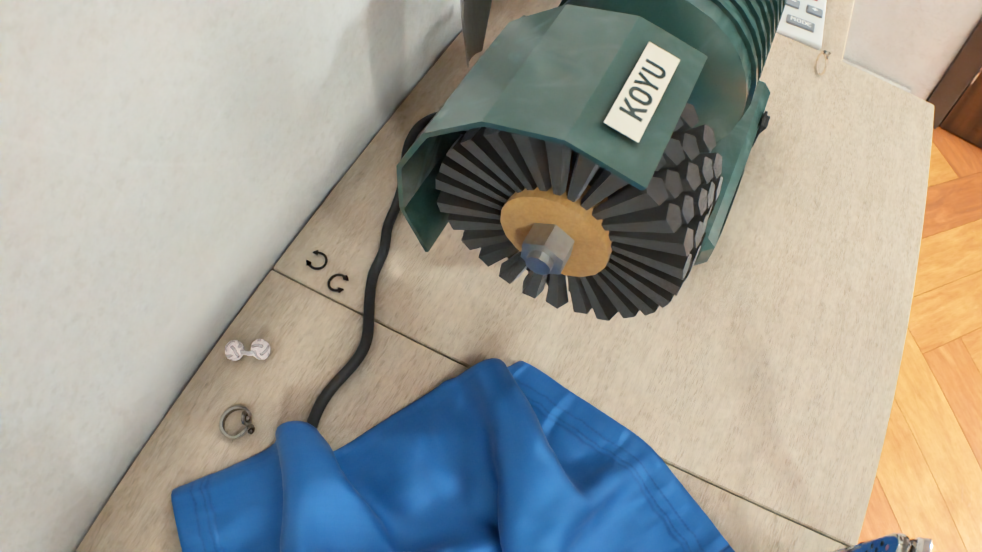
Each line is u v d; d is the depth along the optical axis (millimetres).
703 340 412
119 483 364
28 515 297
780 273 436
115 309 310
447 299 425
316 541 324
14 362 258
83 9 219
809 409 389
